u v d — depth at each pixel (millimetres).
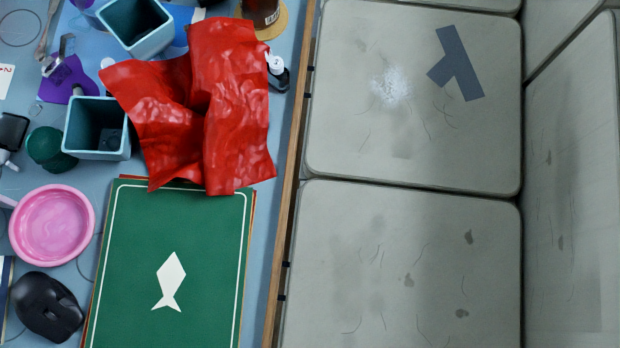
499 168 1150
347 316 1054
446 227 1110
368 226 1106
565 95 1020
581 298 877
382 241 1098
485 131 1173
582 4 1000
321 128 1167
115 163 852
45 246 803
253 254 816
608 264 815
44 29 916
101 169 848
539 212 1072
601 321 813
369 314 1056
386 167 1146
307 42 896
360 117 1174
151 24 908
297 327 1049
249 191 832
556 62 1085
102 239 817
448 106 1187
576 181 938
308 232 1102
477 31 1243
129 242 805
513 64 1224
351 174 1142
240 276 795
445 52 1224
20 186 837
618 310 779
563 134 1009
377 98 1188
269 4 846
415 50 1224
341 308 1058
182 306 780
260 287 803
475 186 1140
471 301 1068
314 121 1173
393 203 1123
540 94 1138
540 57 1169
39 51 898
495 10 1269
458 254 1094
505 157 1158
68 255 780
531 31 1229
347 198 1124
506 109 1190
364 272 1079
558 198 998
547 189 1049
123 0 839
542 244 1042
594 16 980
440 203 1127
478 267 1088
